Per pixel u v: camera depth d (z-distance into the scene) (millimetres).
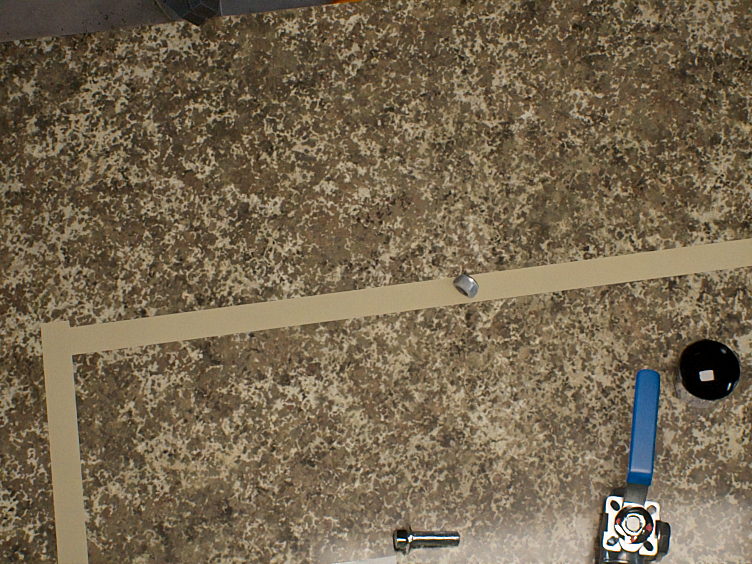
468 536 1453
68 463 1473
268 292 1511
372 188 1536
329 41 1574
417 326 1502
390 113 1555
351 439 1476
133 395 1488
